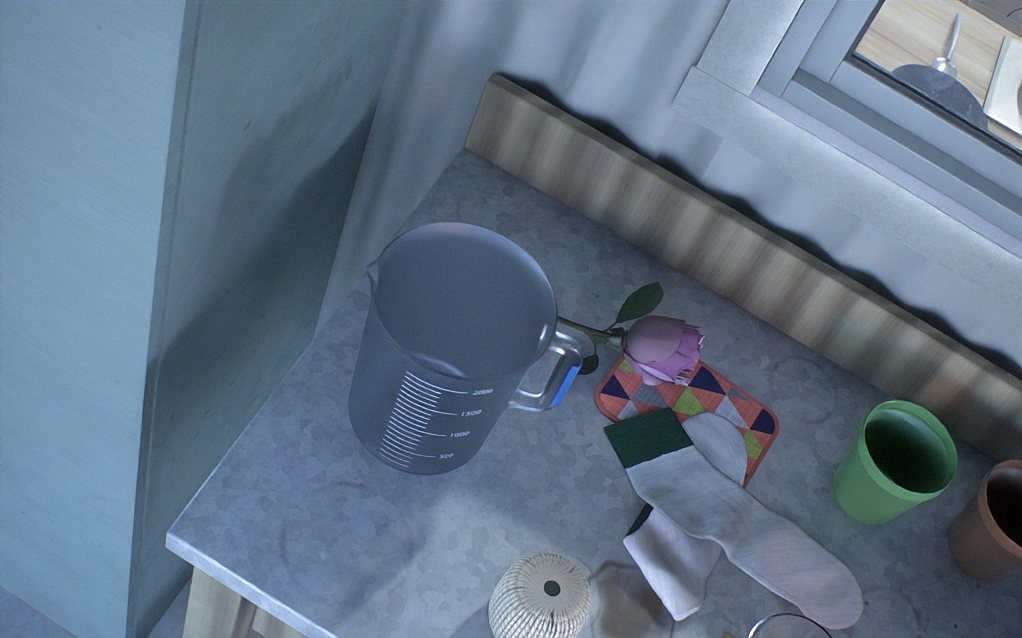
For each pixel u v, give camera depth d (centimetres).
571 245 138.4
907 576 126.1
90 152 103.0
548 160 137.9
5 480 156.2
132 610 168.7
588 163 135.7
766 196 133.0
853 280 131.9
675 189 132.8
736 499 125.1
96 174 104.6
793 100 125.0
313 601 109.9
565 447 124.6
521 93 134.6
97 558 158.7
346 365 123.5
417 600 112.3
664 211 135.3
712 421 129.9
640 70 130.6
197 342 132.0
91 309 119.1
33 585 176.8
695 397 131.3
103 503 146.7
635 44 128.8
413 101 145.4
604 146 133.4
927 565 127.4
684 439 127.6
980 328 130.5
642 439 126.7
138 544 153.6
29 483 153.1
